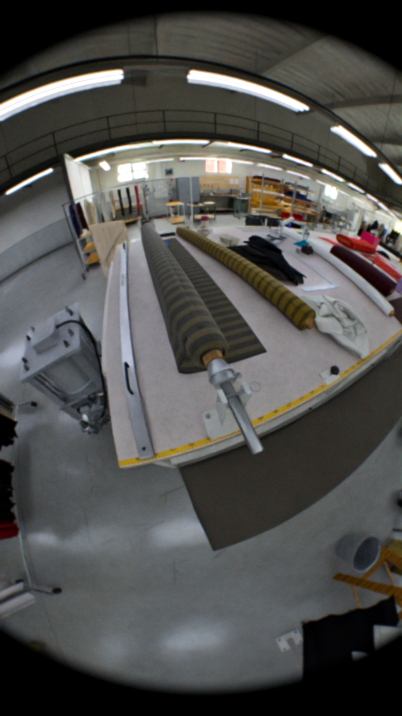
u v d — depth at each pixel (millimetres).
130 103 1830
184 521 880
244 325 700
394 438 1033
